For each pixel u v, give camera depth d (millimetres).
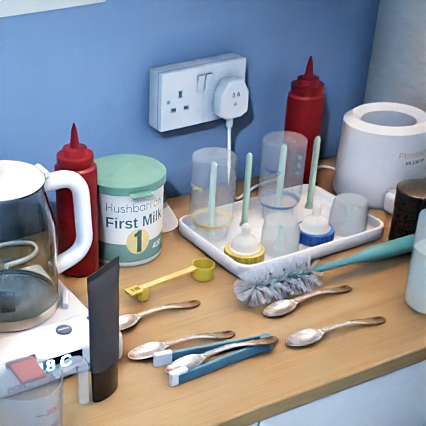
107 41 1211
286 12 1330
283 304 1092
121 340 990
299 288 1116
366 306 1091
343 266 1178
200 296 1121
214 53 1302
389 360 997
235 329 1054
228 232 1261
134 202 1143
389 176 1291
